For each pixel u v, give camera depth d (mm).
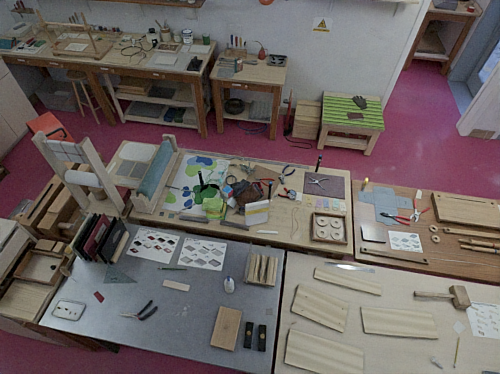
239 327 1569
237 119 3990
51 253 1754
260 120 3628
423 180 3331
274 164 2324
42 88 4285
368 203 2205
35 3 3500
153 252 1833
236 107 3669
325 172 2272
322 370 1537
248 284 1709
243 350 1502
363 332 1665
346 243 1872
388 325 1670
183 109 3886
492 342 1626
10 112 3497
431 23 5046
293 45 3322
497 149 3630
